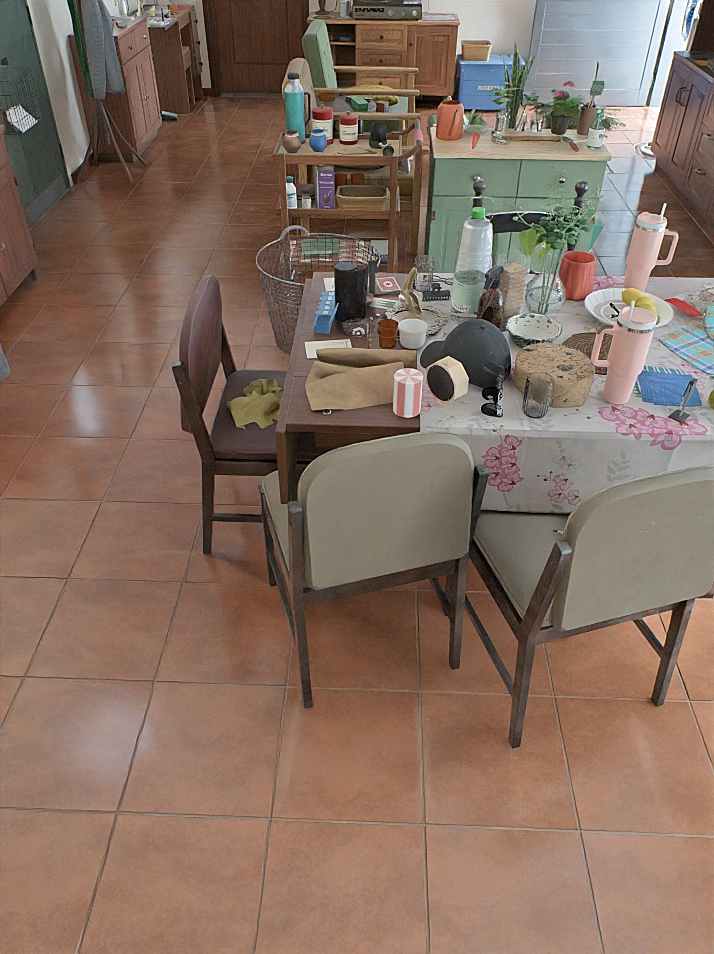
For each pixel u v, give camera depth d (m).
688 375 1.987
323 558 1.722
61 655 2.211
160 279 4.154
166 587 2.418
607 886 1.728
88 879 1.731
